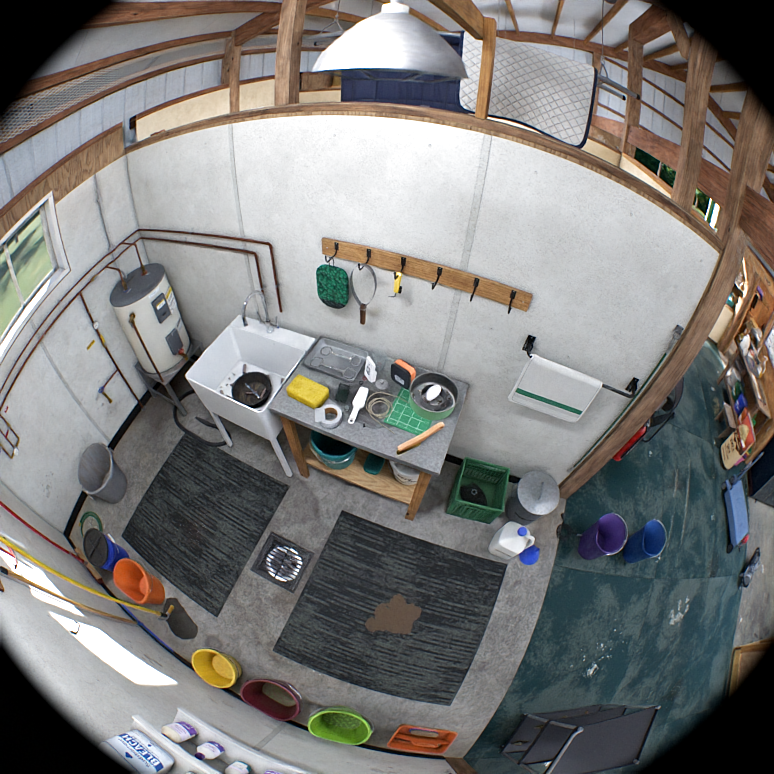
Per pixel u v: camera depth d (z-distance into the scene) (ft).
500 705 4.442
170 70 4.129
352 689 4.900
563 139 3.316
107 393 7.355
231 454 8.352
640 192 2.836
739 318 10.705
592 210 3.382
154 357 7.438
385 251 5.060
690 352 3.830
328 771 1.920
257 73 7.540
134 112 4.363
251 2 2.895
